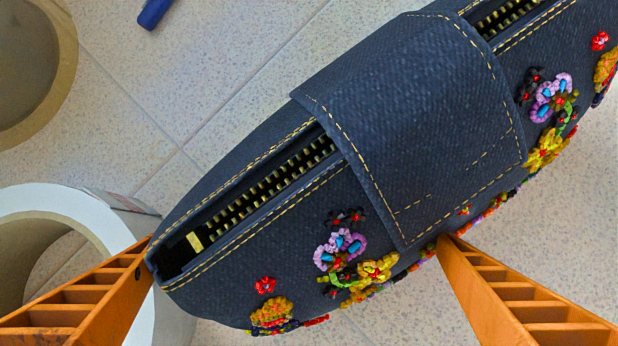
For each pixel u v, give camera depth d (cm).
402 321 20.3
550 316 10.1
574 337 9.2
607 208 20.3
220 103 22.9
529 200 20.7
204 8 23.9
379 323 20.4
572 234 20.2
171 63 23.6
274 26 23.4
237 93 22.9
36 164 23.3
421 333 20.1
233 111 22.8
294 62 22.9
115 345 10.5
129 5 24.4
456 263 12.7
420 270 20.6
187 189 22.3
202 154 22.5
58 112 23.7
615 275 19.8
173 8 24.1
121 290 10.8
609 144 20.7
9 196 17.9
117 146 23.0
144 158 22.8
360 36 22.8
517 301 10.2
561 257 20.1
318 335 20.5
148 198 22.4
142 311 16.6
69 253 22.3
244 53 23.3
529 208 20.6
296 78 22.8
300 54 23.0
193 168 22.4
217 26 23.7
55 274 22.2
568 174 20.7
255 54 23.2
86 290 10.6
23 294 22.1
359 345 20.3
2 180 23.3
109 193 19.5
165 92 23.3
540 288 10.8
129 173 22.7
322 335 20.5
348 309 20.6
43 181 23.1
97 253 22.2
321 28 23.1
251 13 23.6
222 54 23.4
